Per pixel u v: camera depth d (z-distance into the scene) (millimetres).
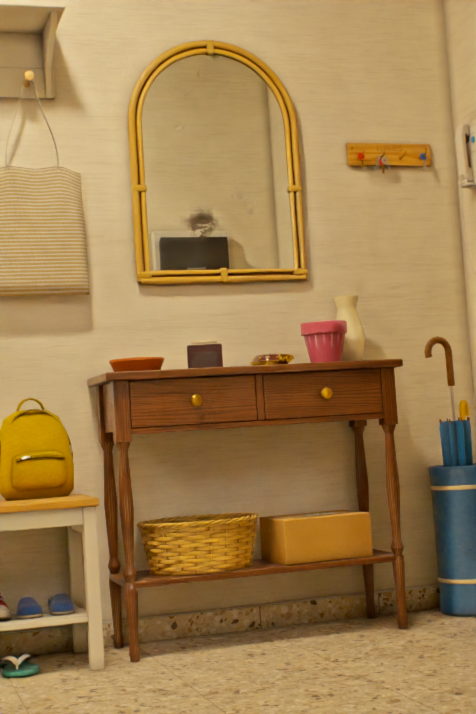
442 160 3932
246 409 3340
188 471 3587
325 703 2586
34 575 3426
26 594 3415
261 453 3661
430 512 3814
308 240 3766
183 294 3628
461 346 3896
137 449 3546
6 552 3408
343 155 3826
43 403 3474
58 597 3226
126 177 3605
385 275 3836
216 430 3624
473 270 3769
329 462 3725
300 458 3698
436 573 3803
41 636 3406
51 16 3367
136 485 3536
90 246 3554
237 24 3754
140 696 2773
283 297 3725
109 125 3602
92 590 3132
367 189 3842
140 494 3538
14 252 3403
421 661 2968
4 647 3373
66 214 3460
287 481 3679
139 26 3657
